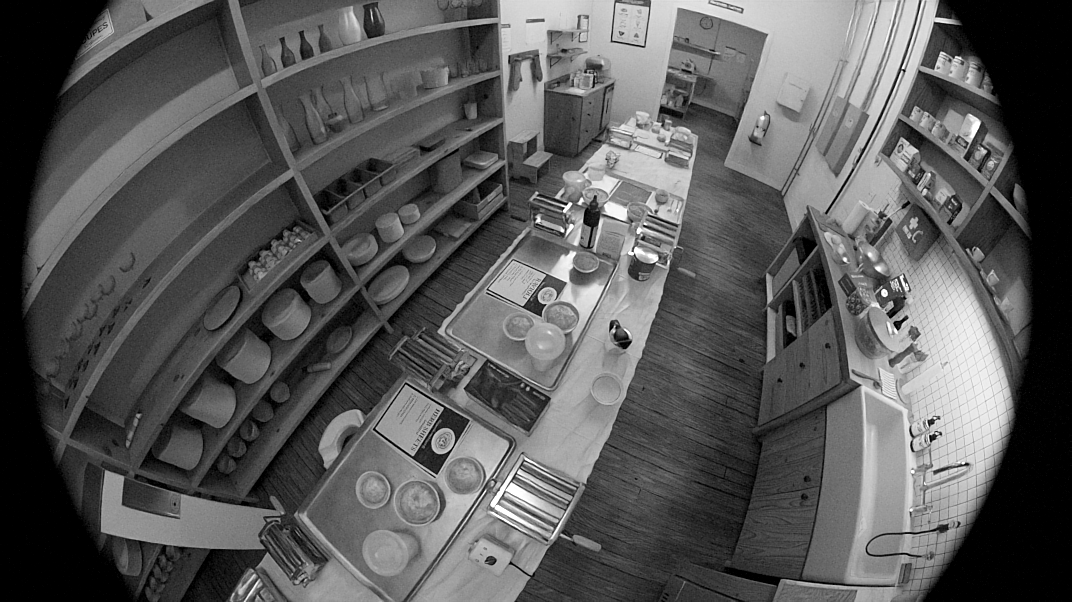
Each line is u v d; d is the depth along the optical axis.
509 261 1.286
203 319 0.930
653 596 0.980
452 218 2.597
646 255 1.156
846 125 1.728
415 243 2.353
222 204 0.874
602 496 1.400
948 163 0.532
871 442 0.770
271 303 1.338
